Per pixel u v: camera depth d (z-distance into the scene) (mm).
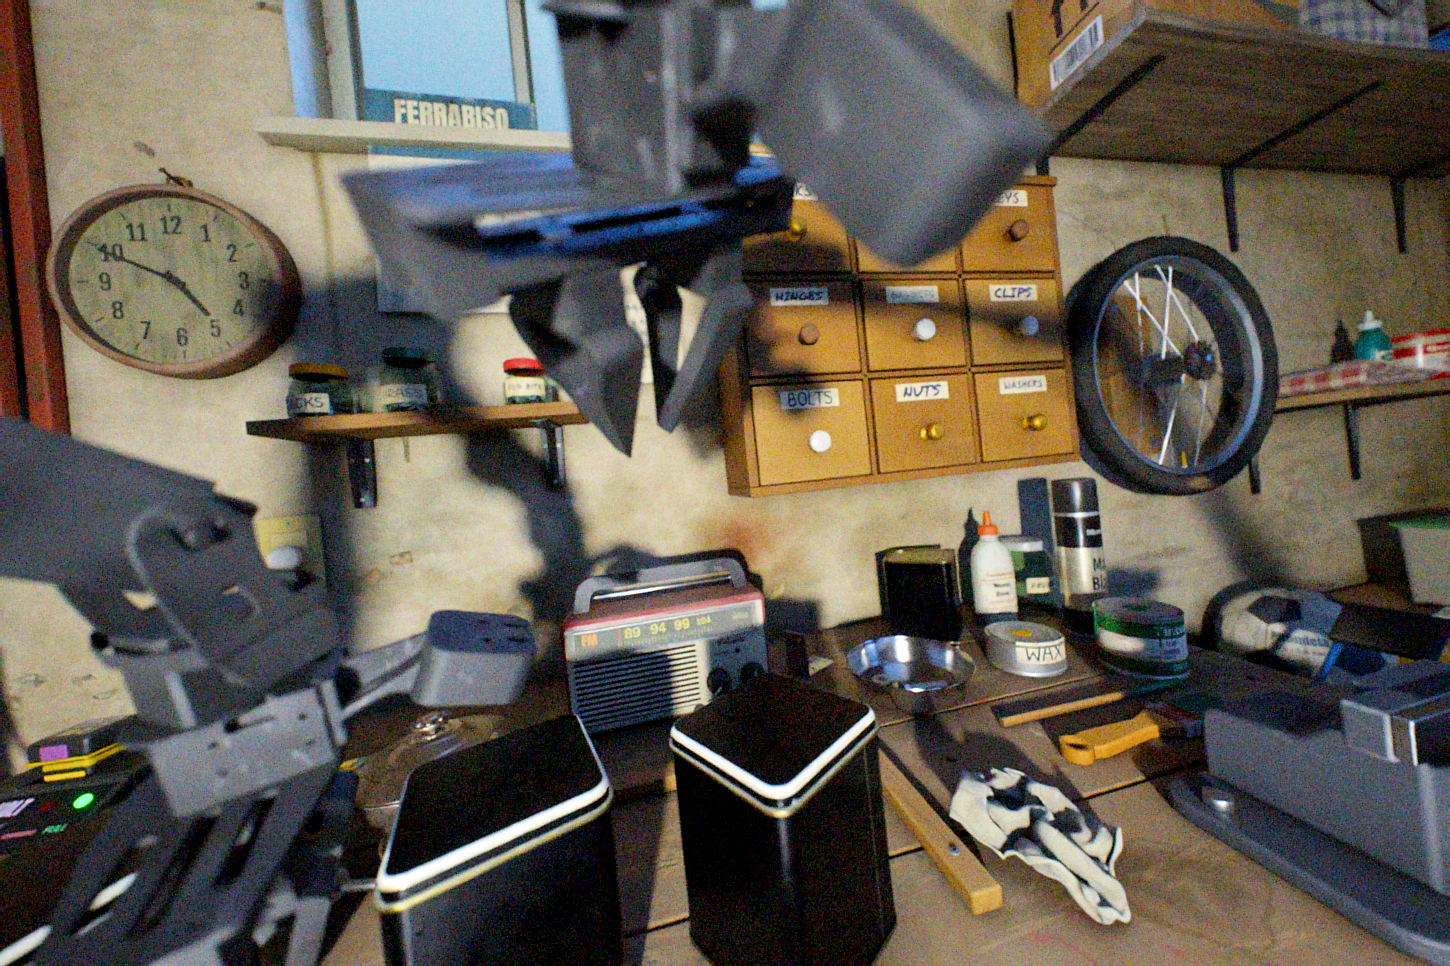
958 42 878
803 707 286
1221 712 335
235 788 163
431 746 379
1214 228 1004
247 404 626
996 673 566
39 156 581
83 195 595
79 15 598
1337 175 1089
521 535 695
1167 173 979
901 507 829
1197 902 266
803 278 611
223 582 150
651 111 108
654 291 193
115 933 122
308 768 174
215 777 160
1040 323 684
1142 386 868
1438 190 1166
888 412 628
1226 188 1012
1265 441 1020
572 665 500
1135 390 920
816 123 78
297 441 604
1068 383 694
